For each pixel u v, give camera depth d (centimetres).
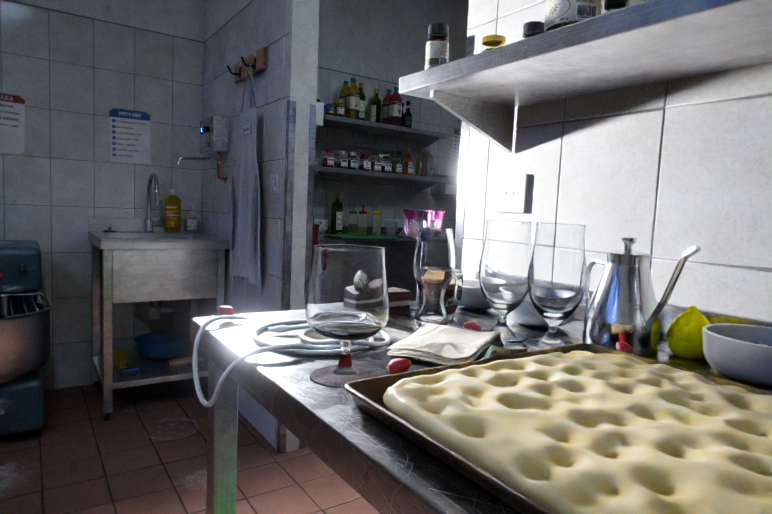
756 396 52.7
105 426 245.4
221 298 277.3
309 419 49.8
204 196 318.0
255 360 64.7
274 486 200.1
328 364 64.4
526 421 43.9
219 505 86.5
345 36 367.7
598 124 98.1
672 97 86.8
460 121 435.0
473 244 126.1
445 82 94.7
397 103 365.6
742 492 34.1
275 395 56.7
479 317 98.1
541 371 58.3
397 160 377.8
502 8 117.5
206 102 312.0
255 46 244.3
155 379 262.5
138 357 294.5
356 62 374.6
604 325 76.8
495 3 119.2
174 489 195.0
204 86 315.2
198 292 270.6
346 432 45.2
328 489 199.6
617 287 76.7
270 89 229.9
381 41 384.6
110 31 287.1
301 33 213.0
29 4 266.0
